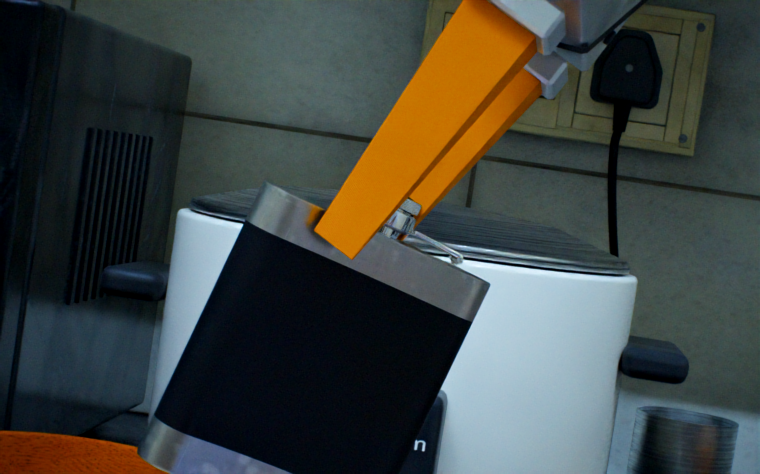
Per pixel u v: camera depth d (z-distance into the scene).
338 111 1.156
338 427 0.584
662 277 1.144
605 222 1.146
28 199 0.817
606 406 0.820
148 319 1.113
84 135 0.893
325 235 0.560
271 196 0.561
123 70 0.951
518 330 0.761
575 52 0.607
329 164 1.159
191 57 1.163
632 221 1.144
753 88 1.132
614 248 1.105
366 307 0.578
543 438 0.778
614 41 1.097
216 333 0.563
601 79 1.086
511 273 0.756
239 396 0.570
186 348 0.570
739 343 1.143
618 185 1.143
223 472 0.574
